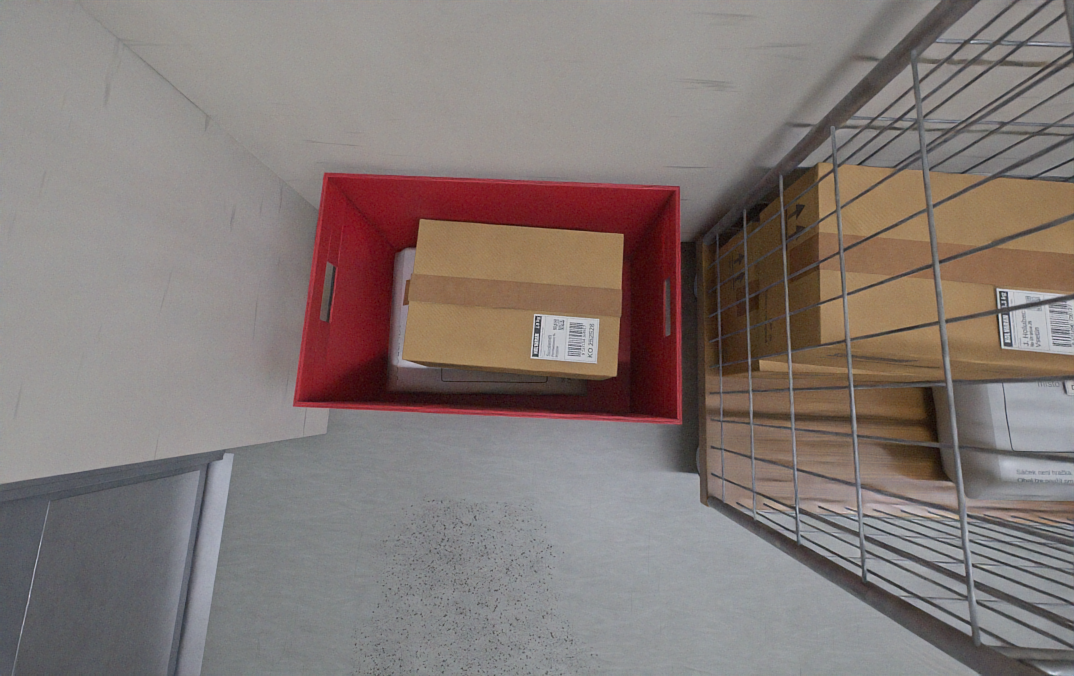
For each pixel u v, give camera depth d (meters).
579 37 0.411
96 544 0.668
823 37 0.399
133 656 0.739
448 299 0.676
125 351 0.461
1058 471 0.625
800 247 0.543
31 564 0.583
